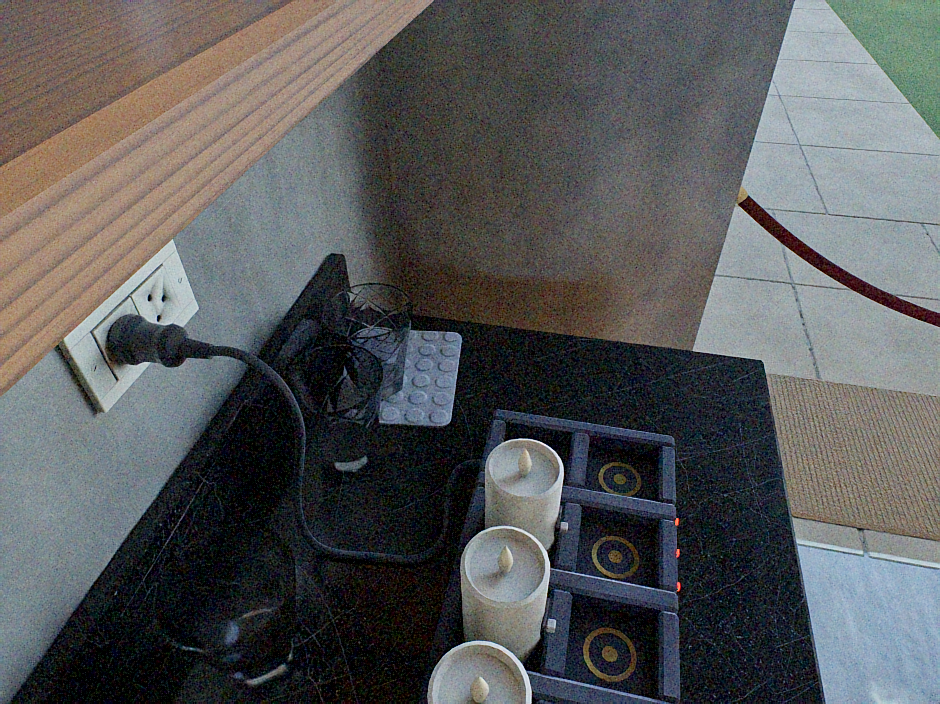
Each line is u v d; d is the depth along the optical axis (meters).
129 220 0.108
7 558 0.373
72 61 0.124
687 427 0.653
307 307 0.689
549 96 0.822
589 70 0.790
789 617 0.500
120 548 0.470
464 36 0.797
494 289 1.048
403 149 0.918
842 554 1.518
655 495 0.573
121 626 0.453
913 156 3.171
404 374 0.716
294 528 0.569
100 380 0.418
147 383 0.475
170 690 0.466
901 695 1.277
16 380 0.094
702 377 0.708
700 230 0.897
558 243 0.963
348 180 0.797
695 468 0.613
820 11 5.322
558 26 0.765
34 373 0.375
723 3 0.710
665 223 0.902
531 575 0.416
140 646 0.477
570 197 0.909
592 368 0.722
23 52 0.129
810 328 2.162
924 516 1.587
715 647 0.483
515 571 0.420
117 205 0.105
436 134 0.892
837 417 1.845
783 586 0.520
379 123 0.876
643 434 0.600
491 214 0.956
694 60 0.755
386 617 0.506
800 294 2.309
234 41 0.135
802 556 1.516
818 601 1.431
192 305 0.505
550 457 0.488
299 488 0.499
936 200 2.826
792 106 3.702
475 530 0.524
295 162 0.655
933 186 2.927
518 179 0.908
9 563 0.375
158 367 0.485
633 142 0.836
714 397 0.684
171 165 0.117
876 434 1.795
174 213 0.119
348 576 0.533
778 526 0.562
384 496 0.594
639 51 0.762
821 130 3.432
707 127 0.802
